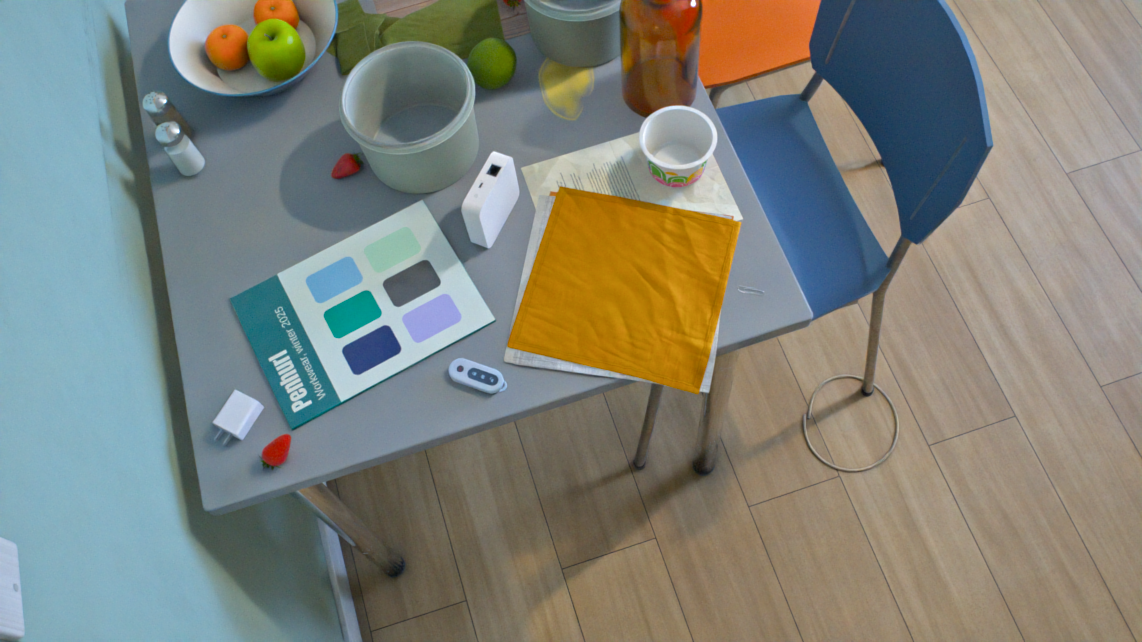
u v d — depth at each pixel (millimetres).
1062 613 1717
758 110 1637
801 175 1595
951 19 1245
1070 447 1838
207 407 1176
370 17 1395
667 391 1936
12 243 924
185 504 1161
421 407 1158
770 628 1740
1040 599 1729
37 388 885
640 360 1160
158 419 1162
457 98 1301
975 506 1804
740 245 1220
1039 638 1702
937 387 1904
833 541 1795
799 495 1834
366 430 1151
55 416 903
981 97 1193
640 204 1248
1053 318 1947
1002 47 2228
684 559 1799
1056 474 1819
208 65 1372
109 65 1399
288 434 1126
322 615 1609
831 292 1494
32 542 792
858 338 1956
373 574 1823
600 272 1212
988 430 1862
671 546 1811
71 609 819
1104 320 1939
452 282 1217
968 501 1809
